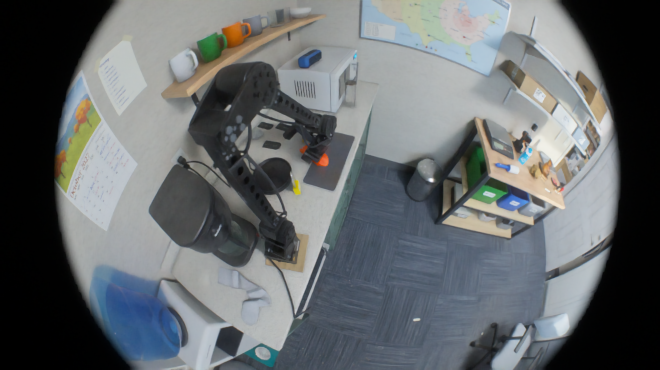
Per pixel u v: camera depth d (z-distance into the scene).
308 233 0.654
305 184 0.769
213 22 0.429
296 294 0.528
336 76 0.824
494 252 1.336
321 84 0.876
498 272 1.202
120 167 0.269
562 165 1.198
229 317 0.448
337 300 1.236
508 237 1.323
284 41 0.944
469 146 1.346
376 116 1.495
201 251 0.372
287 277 0.561
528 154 0.769
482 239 1.438
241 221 0.634
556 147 0.776
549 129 0.739
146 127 0.355
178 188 0.378
